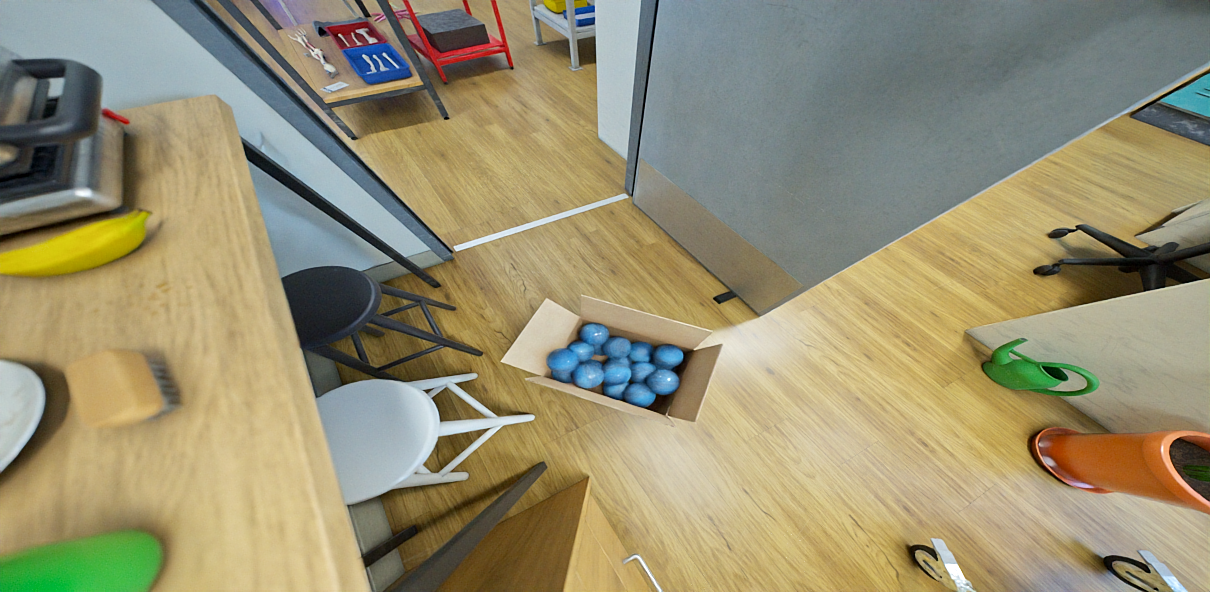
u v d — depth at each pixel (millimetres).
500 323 1084
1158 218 1394
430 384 709
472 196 1402
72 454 233
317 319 605
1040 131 380
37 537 208
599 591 410
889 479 860
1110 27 309
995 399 975
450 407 940
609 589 445
